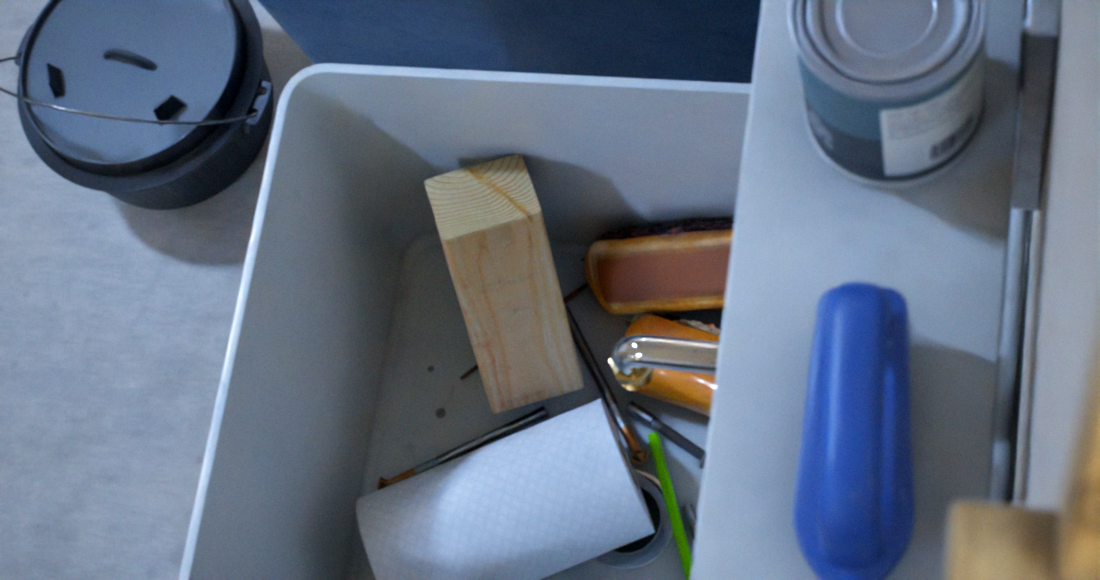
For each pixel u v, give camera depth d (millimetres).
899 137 864
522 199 1598
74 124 2373
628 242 1703
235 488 1505
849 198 919
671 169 1624
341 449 1708
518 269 1613
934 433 872
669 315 1725
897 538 823
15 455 2463
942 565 851
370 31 1874
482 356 1664
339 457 1705
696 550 876
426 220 1808
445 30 1851
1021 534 454
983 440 866
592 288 1735
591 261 1723
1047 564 451
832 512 800
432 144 1655
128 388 2463
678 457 1713
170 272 2509
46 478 2443
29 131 2412
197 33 2383
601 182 1670
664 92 1502
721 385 900
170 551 2374
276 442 1574
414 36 1874
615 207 1712
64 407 2473
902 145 873
